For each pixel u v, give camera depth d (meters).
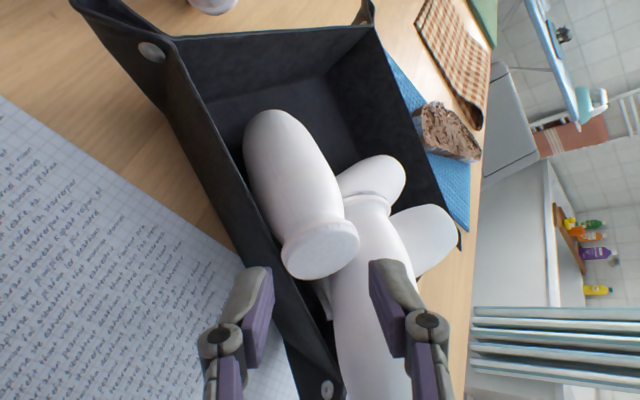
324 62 0.266
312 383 0.179
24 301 0.133
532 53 2.038
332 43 0.245
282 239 0.155
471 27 0.652
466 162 0.472
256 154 0.177
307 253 0.144
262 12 0.259
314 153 0.174
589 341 1.589
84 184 0.155
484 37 0.705
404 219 0.220
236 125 0.218
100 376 0.144
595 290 2.438
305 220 0.146
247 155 0.186
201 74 0.175
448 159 0.442
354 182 0.230
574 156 2.497
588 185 2.660
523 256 2.238
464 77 0.538
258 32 0.175
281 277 0.161
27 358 0.130
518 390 1.811
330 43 0.243
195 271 0.182
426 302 0.339
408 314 0.096
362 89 0.284
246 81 0.213
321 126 0.277
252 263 0.186
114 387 0.147
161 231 0.174
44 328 0.135
